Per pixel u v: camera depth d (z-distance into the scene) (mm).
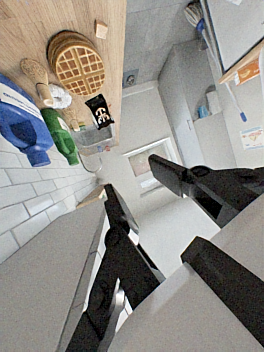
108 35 290
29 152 315
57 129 458
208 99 1319
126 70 1366
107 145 1481
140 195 2006
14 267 231
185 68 1313
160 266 928
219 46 822
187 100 1341
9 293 163
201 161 1479
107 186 81
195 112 1368
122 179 1767
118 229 54
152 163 88
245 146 1339
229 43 765
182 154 1827
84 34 270
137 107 1742
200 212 1387
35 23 223
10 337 106
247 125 1246
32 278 176
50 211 496
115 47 326
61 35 249
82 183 1020
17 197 374
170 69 1377
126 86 1640
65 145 517
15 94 296
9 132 268
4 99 264
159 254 1040
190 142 1546
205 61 1352
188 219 1348
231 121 1380
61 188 655
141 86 1719
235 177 52
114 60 363
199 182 54
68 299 120
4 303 149
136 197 1824
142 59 1303
